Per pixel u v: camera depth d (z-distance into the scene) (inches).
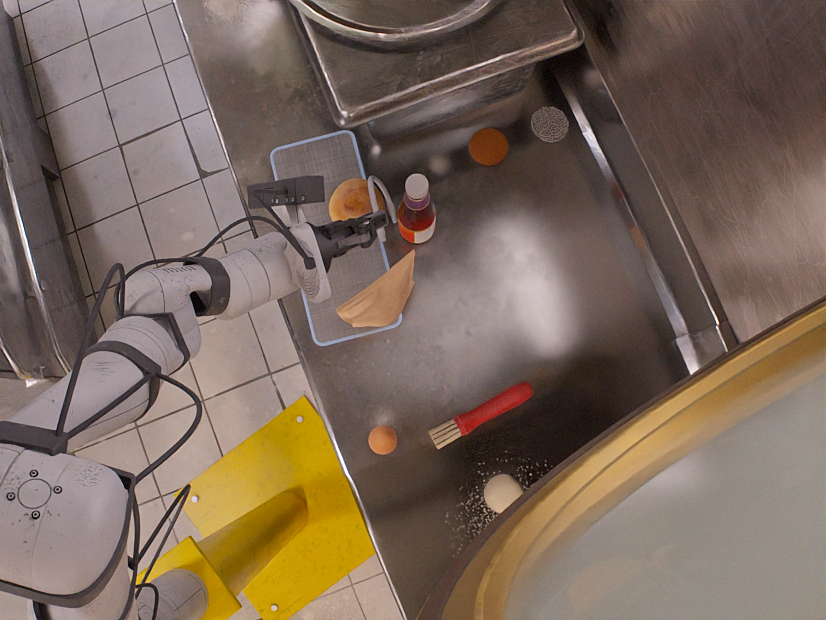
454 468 40.44
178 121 81.40
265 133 43.69
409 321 41.80
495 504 38.75
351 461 40.48
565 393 41.13
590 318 41.85
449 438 39.63
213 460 75.10
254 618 72.40
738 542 7.16
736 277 34.37
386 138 42.70
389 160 43.41
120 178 80.23
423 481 40.32
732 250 33.77
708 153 32.43
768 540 6.76
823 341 13.74
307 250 28.30
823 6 21.18
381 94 35.55
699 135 32.57
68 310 69.15
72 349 66.67
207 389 76.34
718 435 11.77
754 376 14.53
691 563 7.35
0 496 13.80
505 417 40.90
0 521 13.59
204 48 44.67
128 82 82.22
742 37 26.22
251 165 43.34
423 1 36.39
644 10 32.61
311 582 72.59
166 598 33.21
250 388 76.36
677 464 11.53
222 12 45.08
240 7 45.14
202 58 44.55
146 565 73.22
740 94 27.98
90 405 19.10
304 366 41.42
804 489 7.42
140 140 81.00
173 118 81.41
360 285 41.95
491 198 43.04
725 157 31.12
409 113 40.19
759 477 8.66
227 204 79.69
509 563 10.73
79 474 14.90
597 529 10.56
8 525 13.61
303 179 28.74
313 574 72.73
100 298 17.92
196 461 75.07
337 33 36.12
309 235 28.31
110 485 15.13
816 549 5.96
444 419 40.89
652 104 35.84
